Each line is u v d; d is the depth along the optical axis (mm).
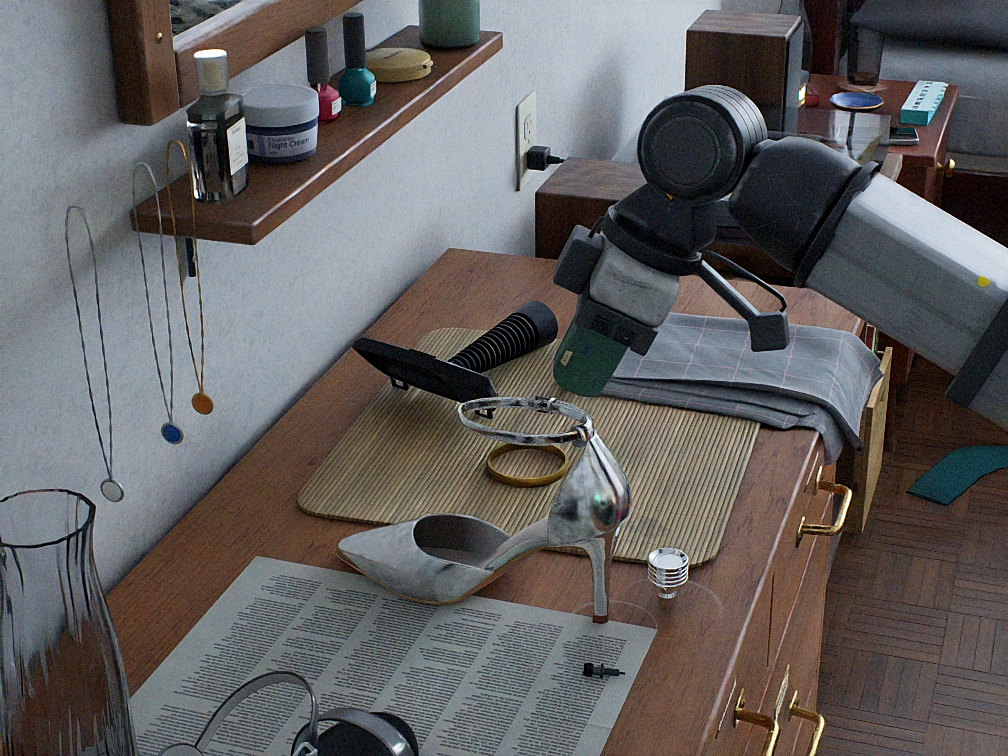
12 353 1140
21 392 1156
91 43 1182
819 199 1043
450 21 1623
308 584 1277
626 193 1892
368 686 1162
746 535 1333
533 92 2154
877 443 3019
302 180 1306
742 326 1660
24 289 1144
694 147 1061
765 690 1514
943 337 1039
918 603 2766
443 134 1874
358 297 1703
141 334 1301
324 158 1352
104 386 1259
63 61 1152
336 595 1263
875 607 2757
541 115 2213
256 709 1140
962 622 2715
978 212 3495
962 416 3351
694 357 1595
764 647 1463
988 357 1019
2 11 1080
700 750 1098
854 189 1037
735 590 1263
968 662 2619
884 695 2547
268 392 1531
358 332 1715
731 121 1060
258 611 1246
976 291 1018
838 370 1583
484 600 1254
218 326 1421
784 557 1513
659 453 1446
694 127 1059
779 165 1051
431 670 1177
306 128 1336
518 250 2194
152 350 1320
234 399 1467
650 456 1442
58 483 1216
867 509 3000
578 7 2310
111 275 1248
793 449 1458
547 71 2212
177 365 1362
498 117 2047
